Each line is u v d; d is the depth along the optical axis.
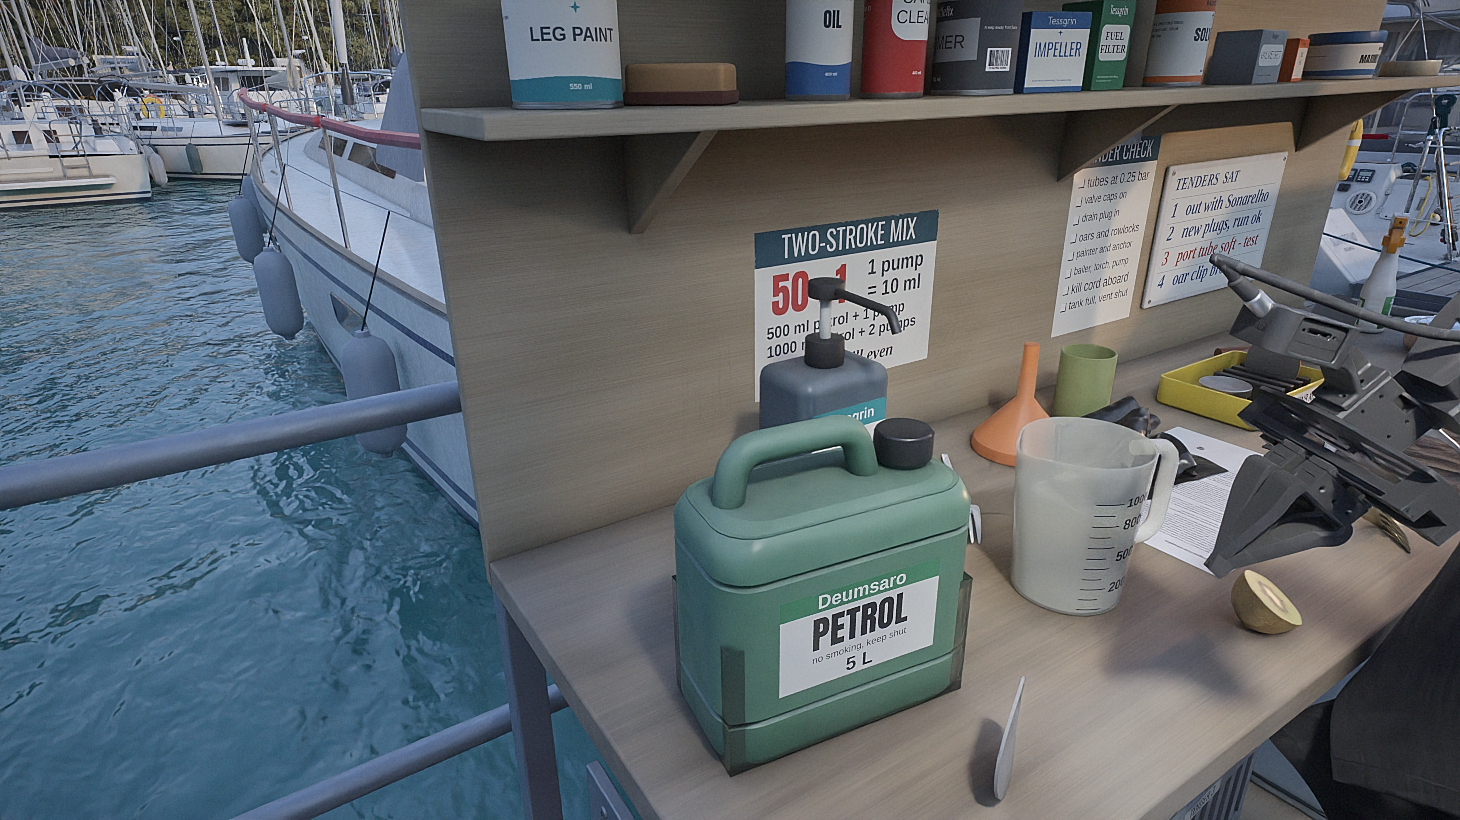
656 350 0.909
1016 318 1.249
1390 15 8.437
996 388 1.276
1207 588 0.815
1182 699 0.672
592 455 0.905
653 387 0.922
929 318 1.140
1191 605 0.790
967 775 0.601
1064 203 1.226
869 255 1.041
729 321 0.952
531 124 0.587
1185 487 1.011
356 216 5.029
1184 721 0.650
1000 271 1.193
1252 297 0.465
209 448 0.807
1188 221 1.413
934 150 1.047
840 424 0.588
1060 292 1.288
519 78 0.643
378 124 6.918
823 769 0.607
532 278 0.804
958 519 0.604
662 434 0.949
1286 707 0.677
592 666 0.716
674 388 0.938
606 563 0.868
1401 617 0.732
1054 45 0.939
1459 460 1.073
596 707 0.669
